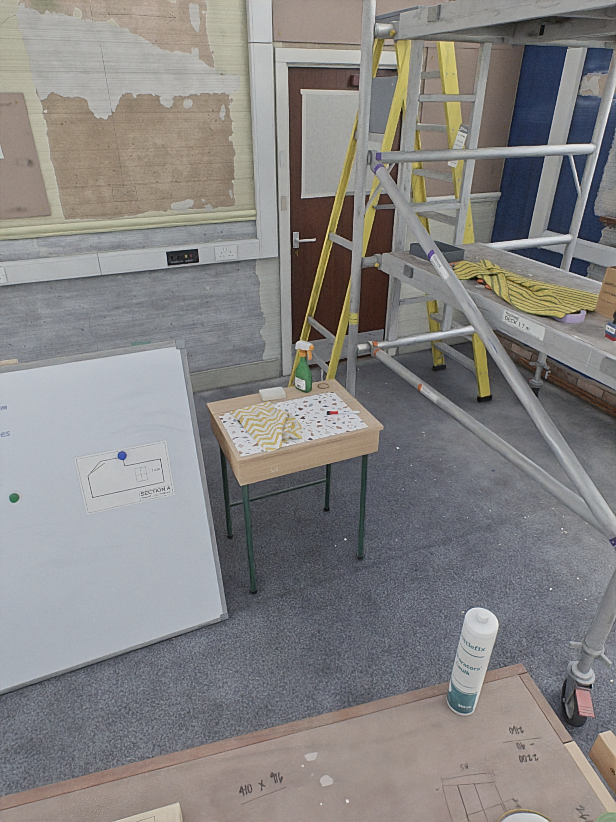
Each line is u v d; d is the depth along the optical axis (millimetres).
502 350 1904
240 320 3787
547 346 1781
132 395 1788
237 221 3450
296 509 2794
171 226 3308
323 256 3316
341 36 3163
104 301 3365
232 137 3203
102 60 2787
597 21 1978
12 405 1657
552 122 3510
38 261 3072
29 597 1858
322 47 3161
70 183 2992
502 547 2559
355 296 2724
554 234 3684
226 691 1938
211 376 3888
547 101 3564
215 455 3214
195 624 2153
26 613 1871
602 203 3348
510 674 966
